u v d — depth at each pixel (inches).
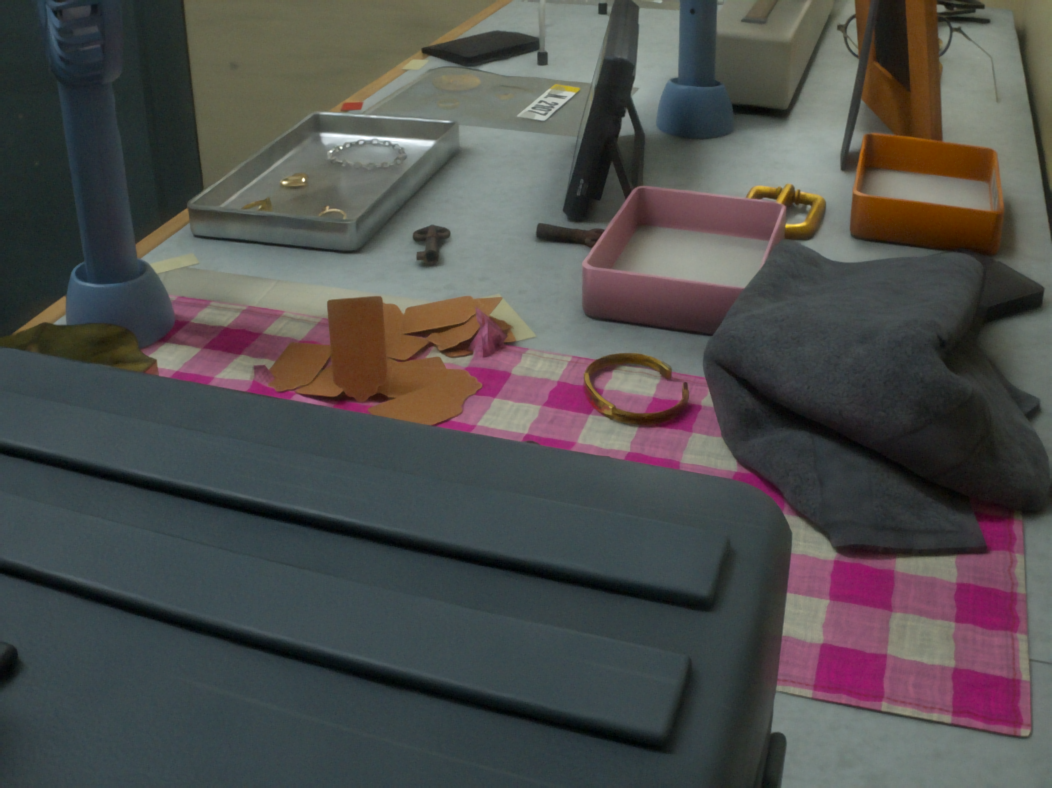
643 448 23.41
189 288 30.22
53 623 9.38
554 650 8.88
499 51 47.67
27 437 11.54
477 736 8.35
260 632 9.10
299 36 71.11
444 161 37.15
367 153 38.05
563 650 8.88
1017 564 19.98
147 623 9.39
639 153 36.44
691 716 8.46
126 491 10.98
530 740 8.31
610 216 33.55
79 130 25.51
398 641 8.99
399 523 10.26
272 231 32.14
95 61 24.10
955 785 15.99
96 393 12.55
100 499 10.87
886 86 39.39
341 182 35.88
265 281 30.43
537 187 35.56
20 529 10.23
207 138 76.36
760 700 9.54
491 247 31.89
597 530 10.12
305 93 72.60
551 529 10.15
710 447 23.42
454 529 10.18
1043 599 19.26
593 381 25.65
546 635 9.02
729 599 9.54
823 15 49.67
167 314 27.93
